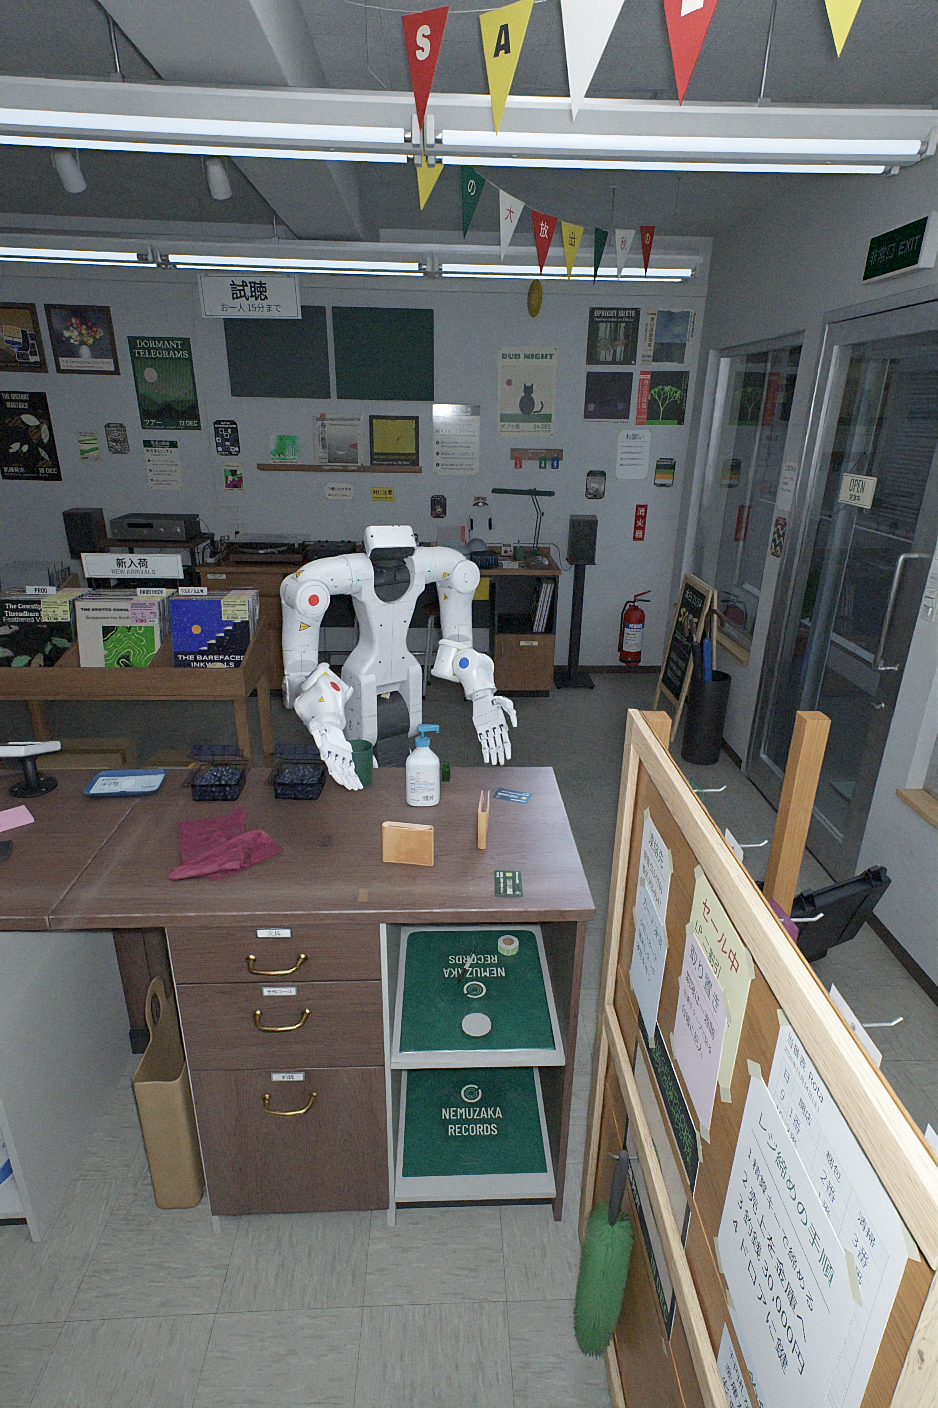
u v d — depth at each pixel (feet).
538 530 16.127
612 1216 4.287
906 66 7.467
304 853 5.115
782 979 2.271
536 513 16.110
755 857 10.541
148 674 9.346
